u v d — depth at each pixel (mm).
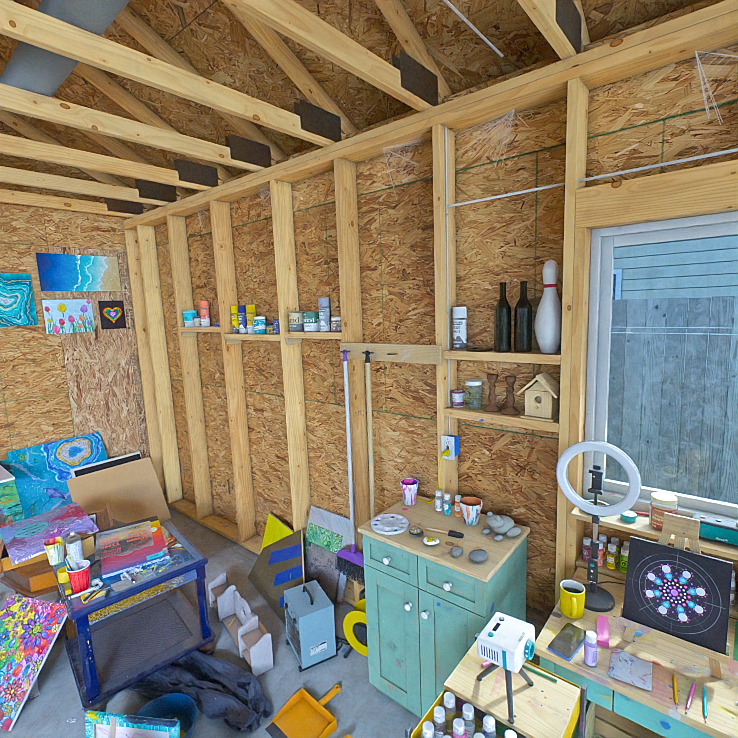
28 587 2390
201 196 3172
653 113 1562
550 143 1788
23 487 3443
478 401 2152
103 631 2443
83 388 3864
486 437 2151
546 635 1431
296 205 2767
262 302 3117
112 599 2018
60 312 3680
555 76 1618
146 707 2002
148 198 3404
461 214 2074
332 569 2783
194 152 2408
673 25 1387
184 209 3350
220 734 1939
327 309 2605
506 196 1930
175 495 4267
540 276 1885
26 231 3486
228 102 1880
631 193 1519
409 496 2157
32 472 3520
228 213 3198
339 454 2829
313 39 1434
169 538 2527
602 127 1666
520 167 1876
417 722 1958
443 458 2160
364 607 2322
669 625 1308
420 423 2390
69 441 3781
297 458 2956
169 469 4205
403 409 2451
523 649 1116
